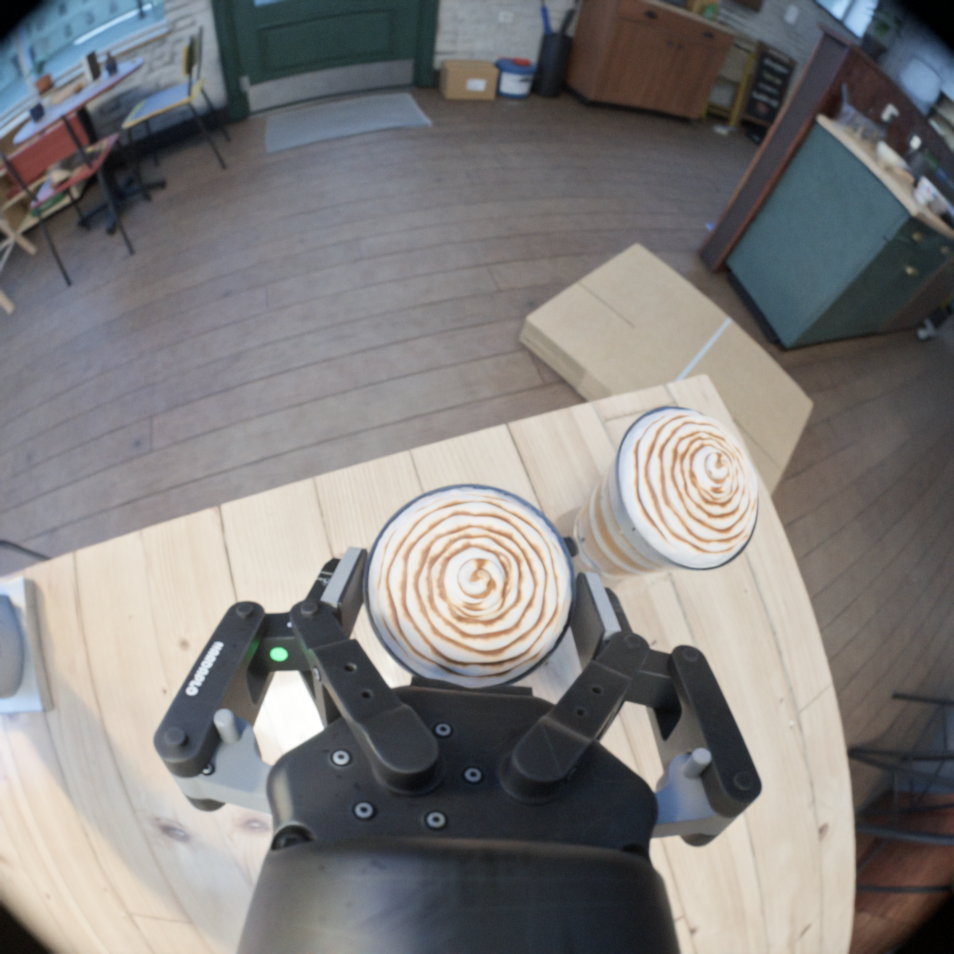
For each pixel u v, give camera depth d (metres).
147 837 0.190
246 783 0.070
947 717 0.954
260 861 0.203
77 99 0.765
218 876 0.190
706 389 0.384
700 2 1.365
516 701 0.099
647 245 1.614
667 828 0.071
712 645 0.296
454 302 1.367
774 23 1.547
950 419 1.642
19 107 0.864
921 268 1.038
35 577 0.248
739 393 1.243
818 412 1.409
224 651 0.096
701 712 0.095
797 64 1.923
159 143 1.687
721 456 0.166
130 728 0.224
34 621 0.230
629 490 0.177
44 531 0.936
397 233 1.473
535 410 1.249
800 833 0.230
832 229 0.992
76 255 1.359
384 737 0.076
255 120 1.831
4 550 0.880
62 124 0.688
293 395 1.189
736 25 1.663
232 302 1.295
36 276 1.303
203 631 0.263
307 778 0.070
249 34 1.330
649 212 1.724
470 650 0.142
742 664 0.292
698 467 0.167
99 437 1.071
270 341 1.249
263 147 1.696
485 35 1.803
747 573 0.320
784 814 0.240
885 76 0.530
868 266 0.932
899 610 1.136
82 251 1.369
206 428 1.125
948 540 1.297
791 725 0.273
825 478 1.298
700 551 0.167
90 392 1.121
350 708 0.084
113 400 1.121
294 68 1.677
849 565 1.181
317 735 0.082
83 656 0.236
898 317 1.504
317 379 1.215
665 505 0.168
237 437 1.126
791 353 1.507
